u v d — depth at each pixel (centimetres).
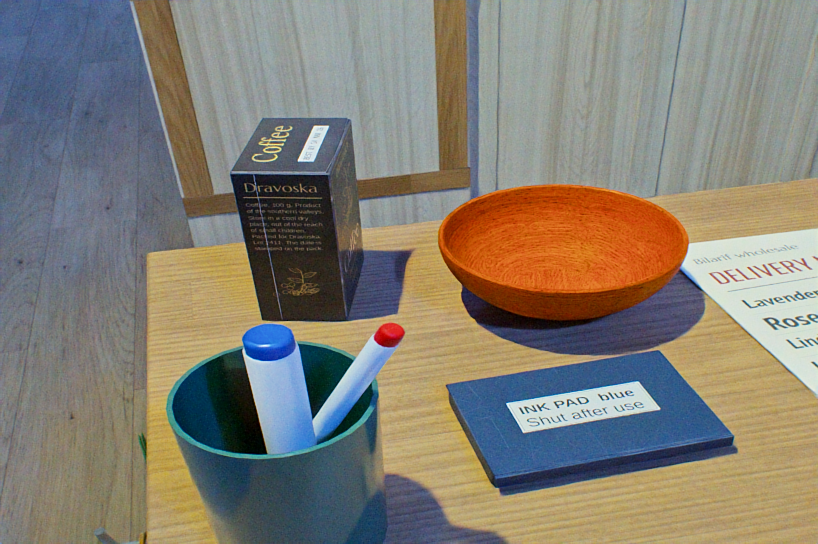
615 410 43.3
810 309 51.3
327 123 50.4
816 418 44.2
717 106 186.6
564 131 184.6
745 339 49.6
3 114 294.9
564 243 55.5
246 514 34.0
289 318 52.5
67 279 210.7
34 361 185.4
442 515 40.0
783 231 58.8
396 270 56.7
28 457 162.2
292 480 32.4
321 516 34.3
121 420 169.4
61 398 175.4
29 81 318.9
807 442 42.9
